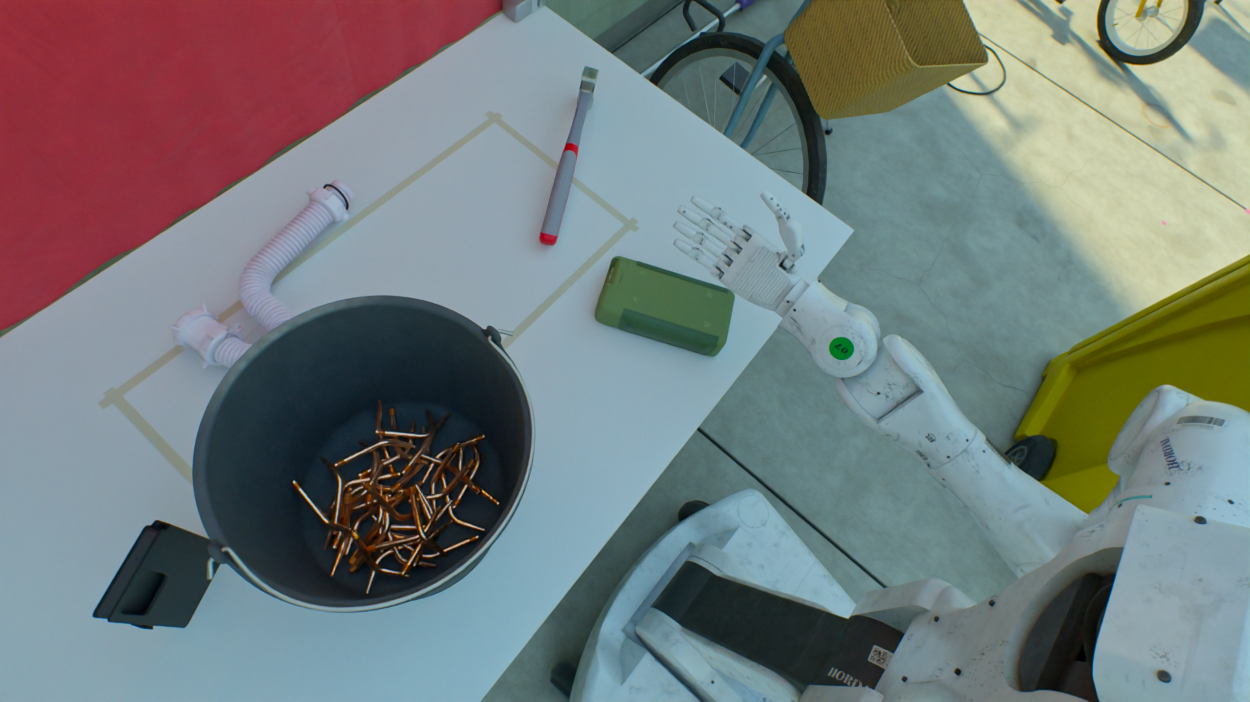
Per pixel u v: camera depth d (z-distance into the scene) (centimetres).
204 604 76.0
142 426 83.0
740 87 207.9
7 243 78.1
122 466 80.8
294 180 101.7
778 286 83.9
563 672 136.0
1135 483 53.6
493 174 108.2
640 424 93.9
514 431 72.2
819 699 79.6
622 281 97.6
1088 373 187.5
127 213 88.2
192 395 85.7
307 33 92.7
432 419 86.5
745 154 119.0
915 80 128.3
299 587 59.6
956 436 78.4
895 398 79.6
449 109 112.5
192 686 72.5
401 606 79.2
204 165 93.6
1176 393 58.9
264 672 74.1
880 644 82.6
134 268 91.7
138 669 72.4
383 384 82.4
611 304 95.7
